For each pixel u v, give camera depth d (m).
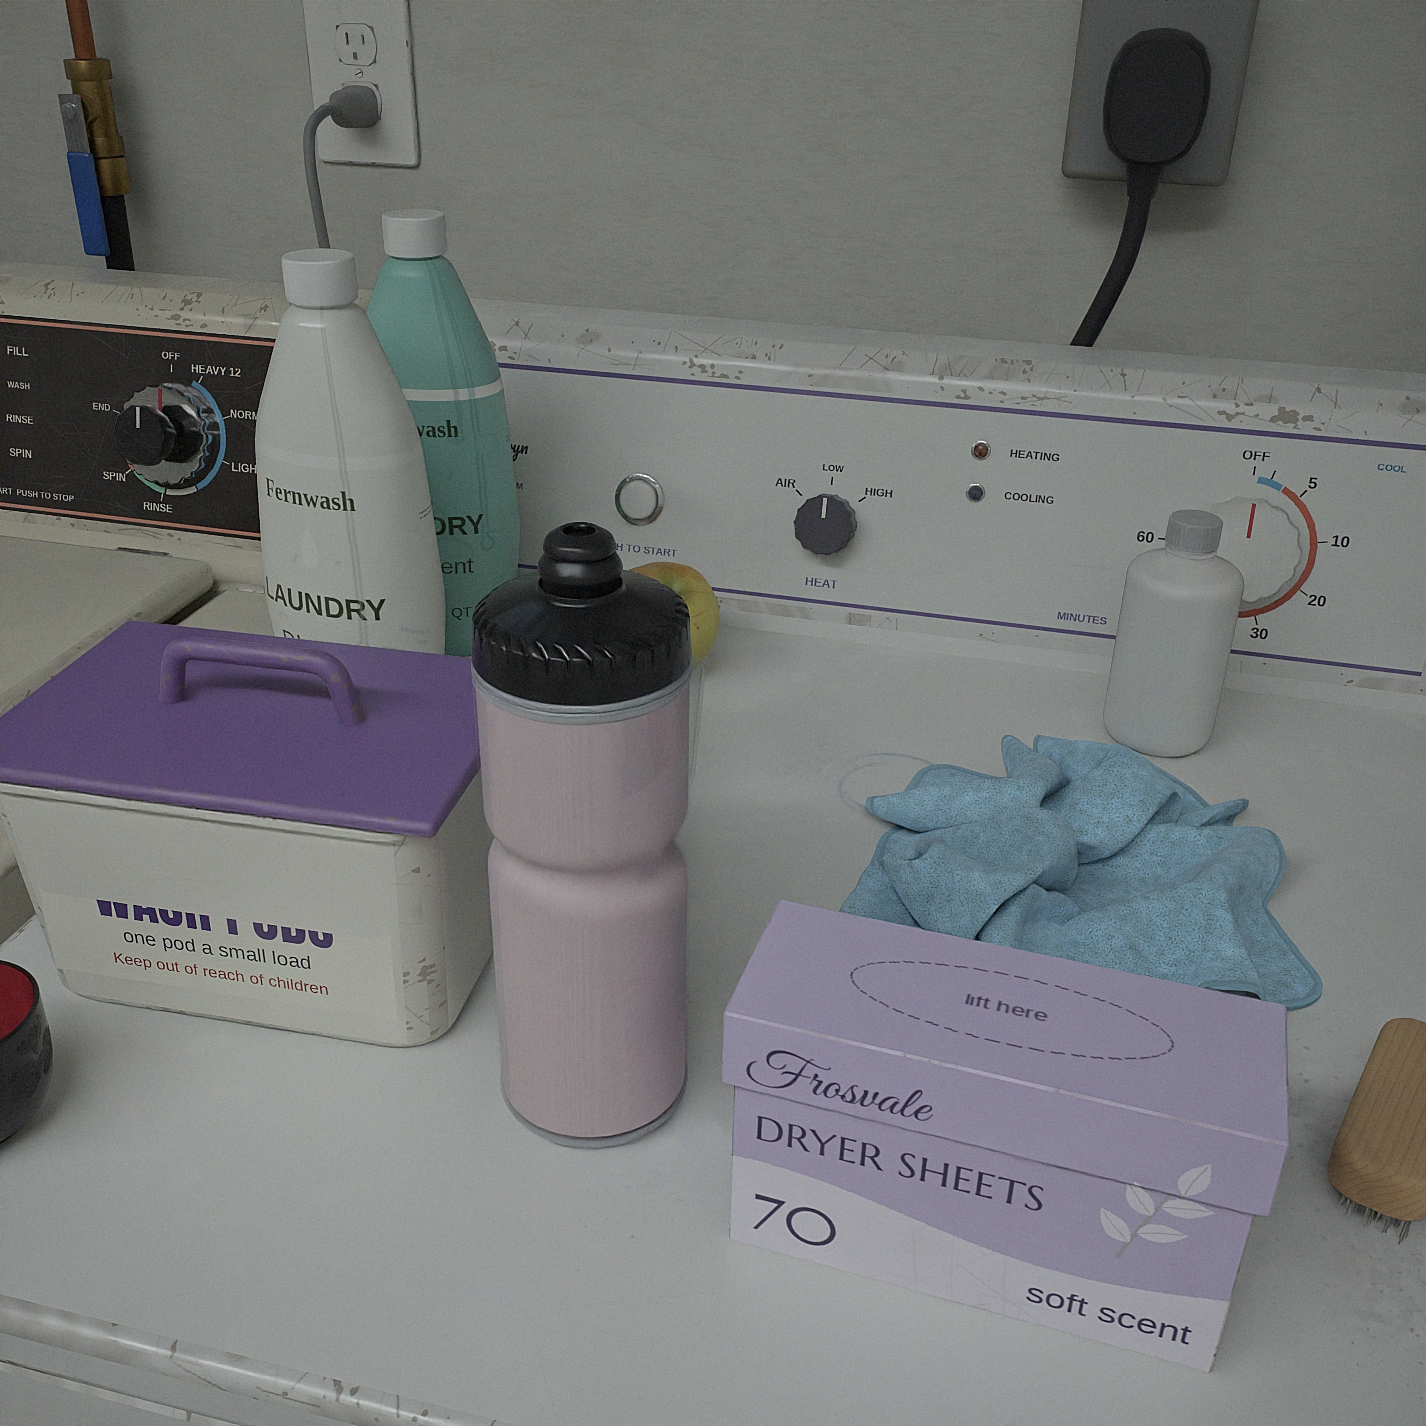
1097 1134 0.430
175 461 1.003
